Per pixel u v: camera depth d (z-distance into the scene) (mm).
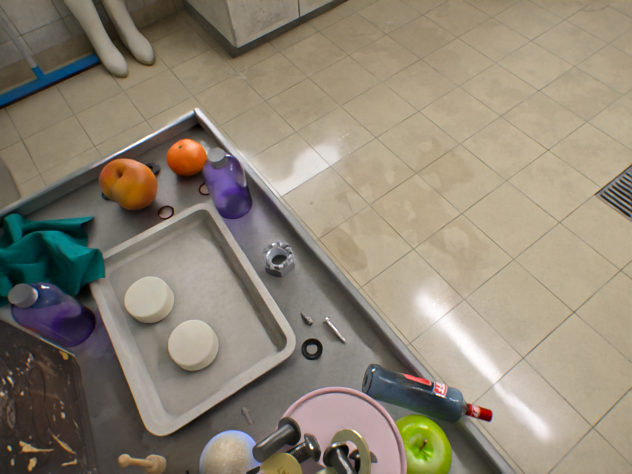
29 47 2117
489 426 1294
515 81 2022
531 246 1587
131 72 2195
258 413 575
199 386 594
